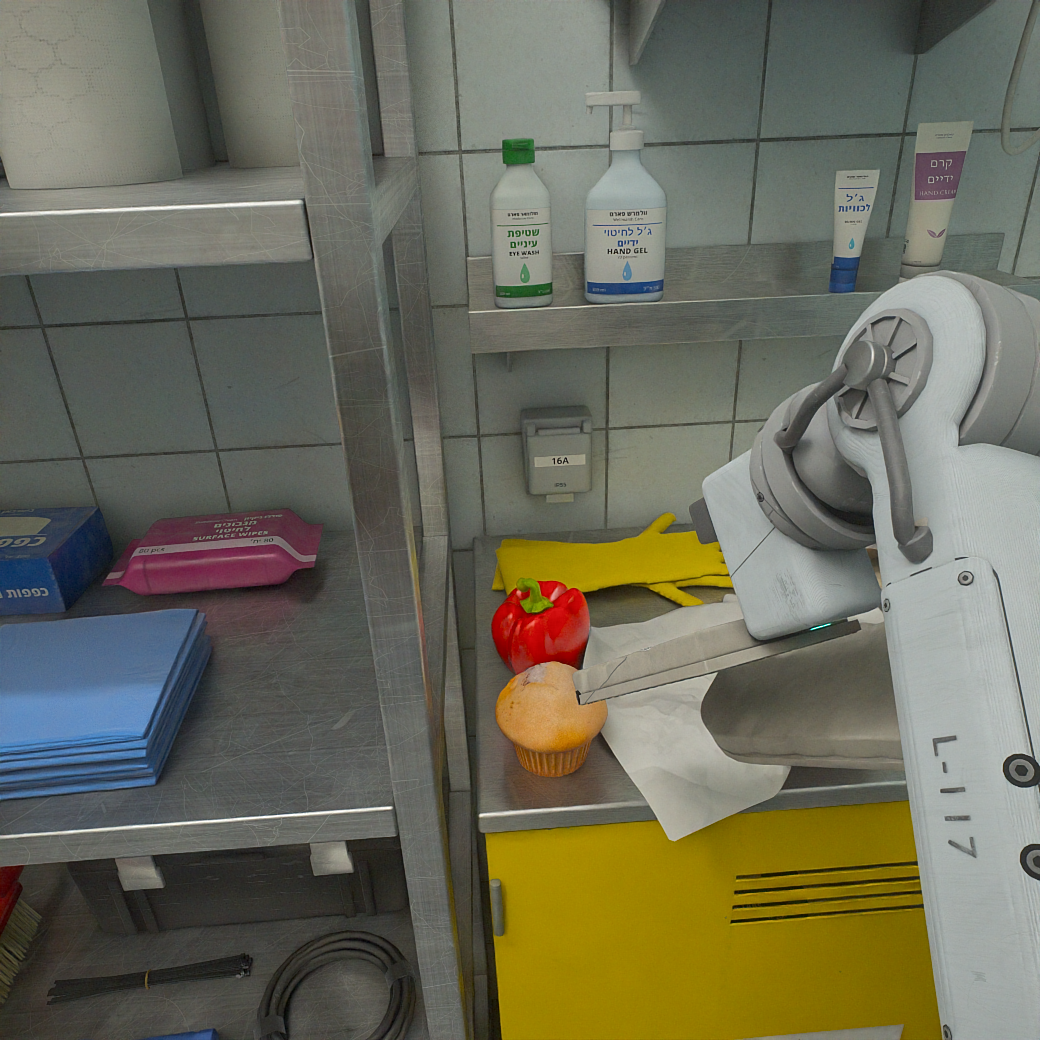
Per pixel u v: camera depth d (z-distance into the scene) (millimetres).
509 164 733
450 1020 694
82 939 950
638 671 413
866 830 636
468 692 1100
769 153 816
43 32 478
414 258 808
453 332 877
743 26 764
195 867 905
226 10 619
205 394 890
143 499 941
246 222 397
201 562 827
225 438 914
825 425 299
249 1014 863
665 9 754
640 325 745
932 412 243
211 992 887
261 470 934
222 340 864
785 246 855
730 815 618
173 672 663
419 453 903
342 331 423
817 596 331
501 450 943
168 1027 854
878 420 249
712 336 754
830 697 426
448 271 848
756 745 440
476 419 924
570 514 987
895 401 253
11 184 529
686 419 941
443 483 922
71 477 923
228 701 692
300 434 918
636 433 945
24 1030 856
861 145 819
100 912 932
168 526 879
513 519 985
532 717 599
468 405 915
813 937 692
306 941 938
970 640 217
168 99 649
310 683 711
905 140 819
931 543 235
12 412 884
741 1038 752
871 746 389
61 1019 865
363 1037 838
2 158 525
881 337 264
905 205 848
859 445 270
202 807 586
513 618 687
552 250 845
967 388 236
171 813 582
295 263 834
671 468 968
